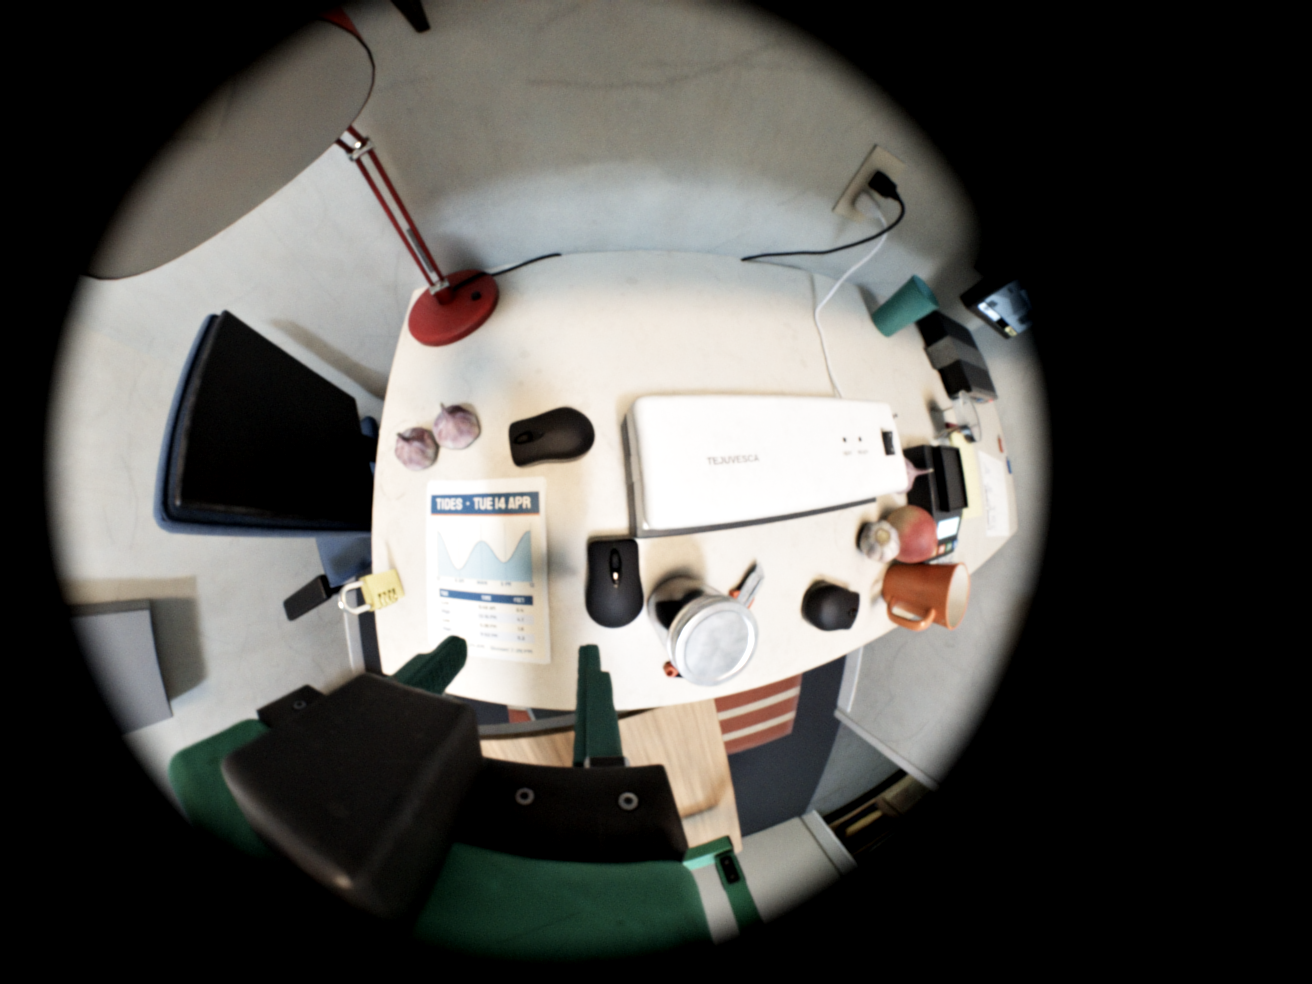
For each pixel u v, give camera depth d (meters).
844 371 0.228
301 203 0.160
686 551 0.230
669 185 0.208
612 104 0.119
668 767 0.210
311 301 0.333
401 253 0.299
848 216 0.140
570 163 0.194
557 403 0.284
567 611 0.237
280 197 0.137
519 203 0.249
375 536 0.288
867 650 0.492
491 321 0.326
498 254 0.334
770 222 0.215
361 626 1.011
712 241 0.280
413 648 0.250
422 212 0.240
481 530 0.263
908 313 0.151
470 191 0.223
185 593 0.290
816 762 0.443
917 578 0.112
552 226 0.289
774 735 0.578
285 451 0.284
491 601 0.246
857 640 0.155
